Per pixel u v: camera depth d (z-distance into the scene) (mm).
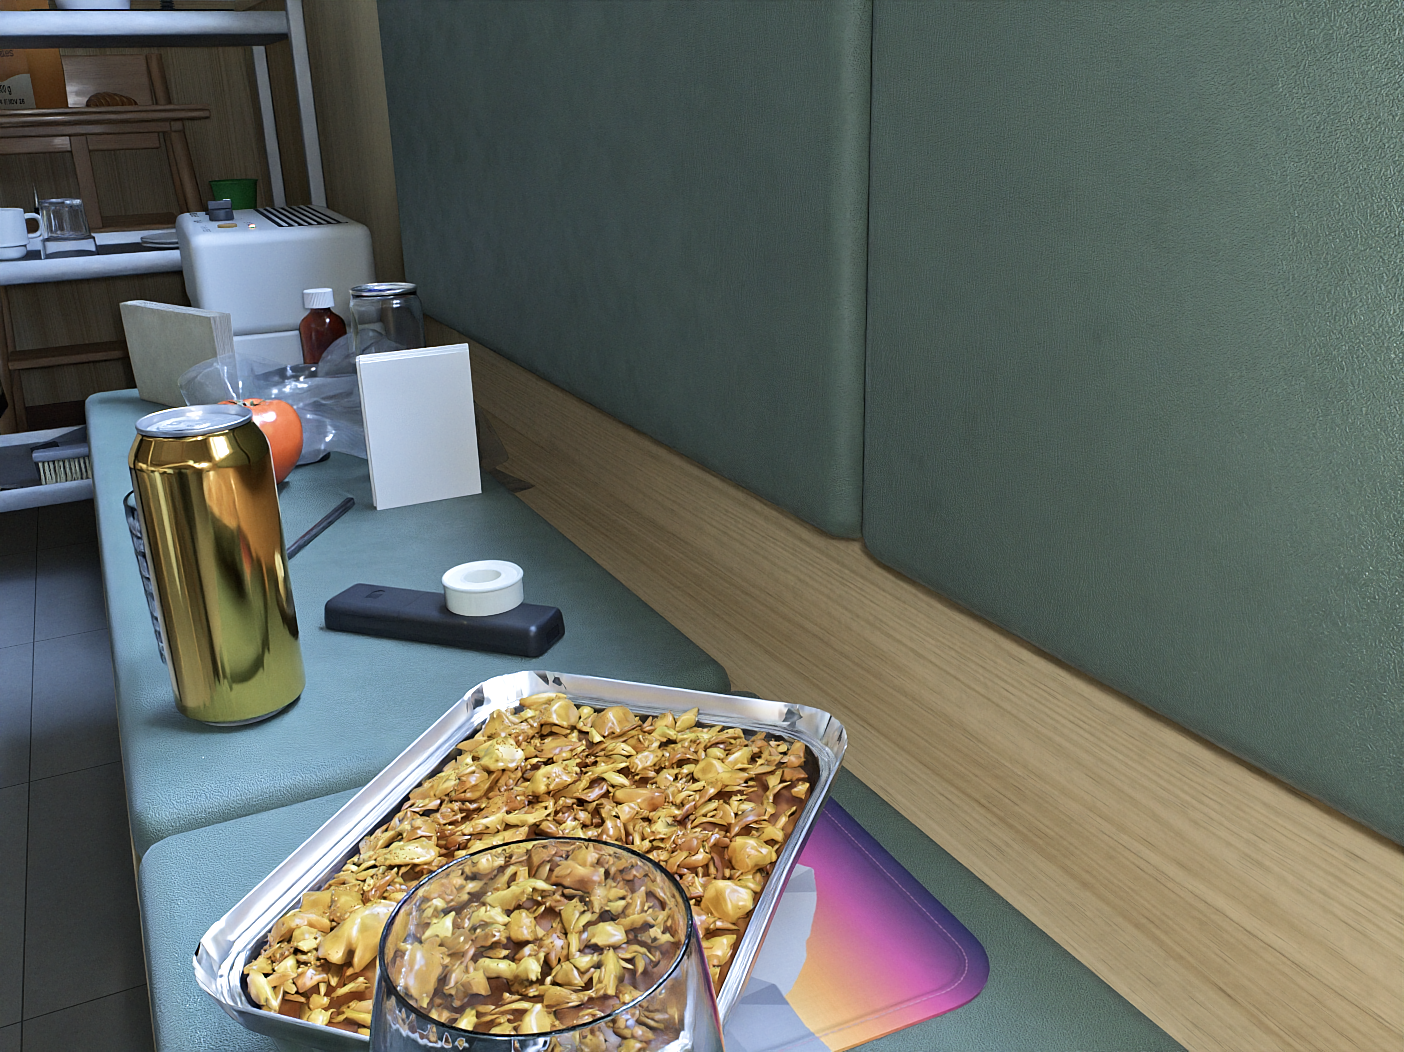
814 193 640
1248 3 392
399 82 1351
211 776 578
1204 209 422
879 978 434
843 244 634
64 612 1917
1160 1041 404
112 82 2658
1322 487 399
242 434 586
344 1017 351
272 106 2261
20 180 2771
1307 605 413
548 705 498
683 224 784
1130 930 549
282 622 620
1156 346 452
